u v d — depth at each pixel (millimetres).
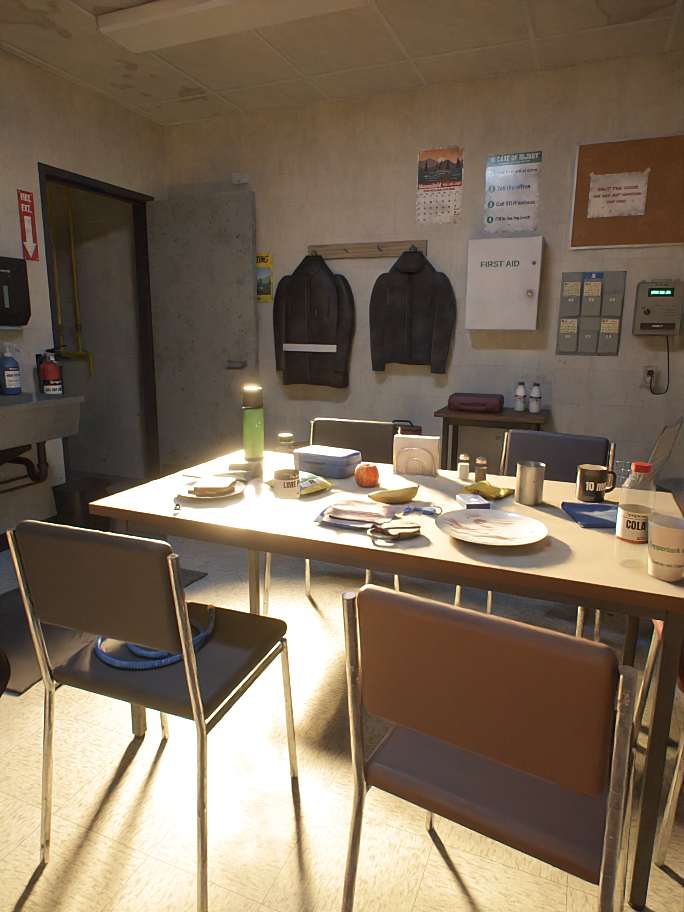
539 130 3231
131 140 3846
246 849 1405
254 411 2087
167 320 4104
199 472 1949
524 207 3328
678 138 2986
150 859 1376
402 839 1436
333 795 1569
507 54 3006
